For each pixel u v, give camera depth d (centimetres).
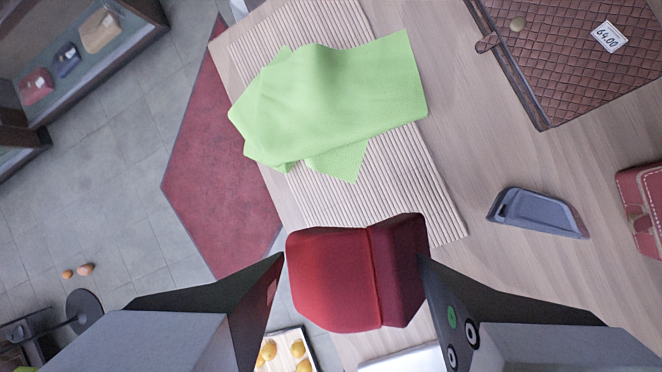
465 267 25.1
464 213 24.7
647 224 19.1
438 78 24.3
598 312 22.6
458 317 8.0
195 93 133.4
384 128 24.4
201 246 140.6
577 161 22.0
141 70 141.9
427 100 24.7
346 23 25.8
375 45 25.1
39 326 184.4
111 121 150.6
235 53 29.3
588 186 22.0
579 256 22.6
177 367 5.6
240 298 8.1
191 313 7.2
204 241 139.8
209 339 6.3
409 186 25.5
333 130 24.3
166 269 149.1
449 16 23.6
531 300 7.9
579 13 19.4
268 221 128.6
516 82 21.8
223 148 131.8
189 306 7.8
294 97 24.6
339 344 29.3
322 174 27.8
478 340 6.7
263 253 130.8
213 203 136.2
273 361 133.9
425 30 24.3
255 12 28.5
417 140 25.0
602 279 22.3
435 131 24.8
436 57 24.2
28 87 144.5
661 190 18.9
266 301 10.5
